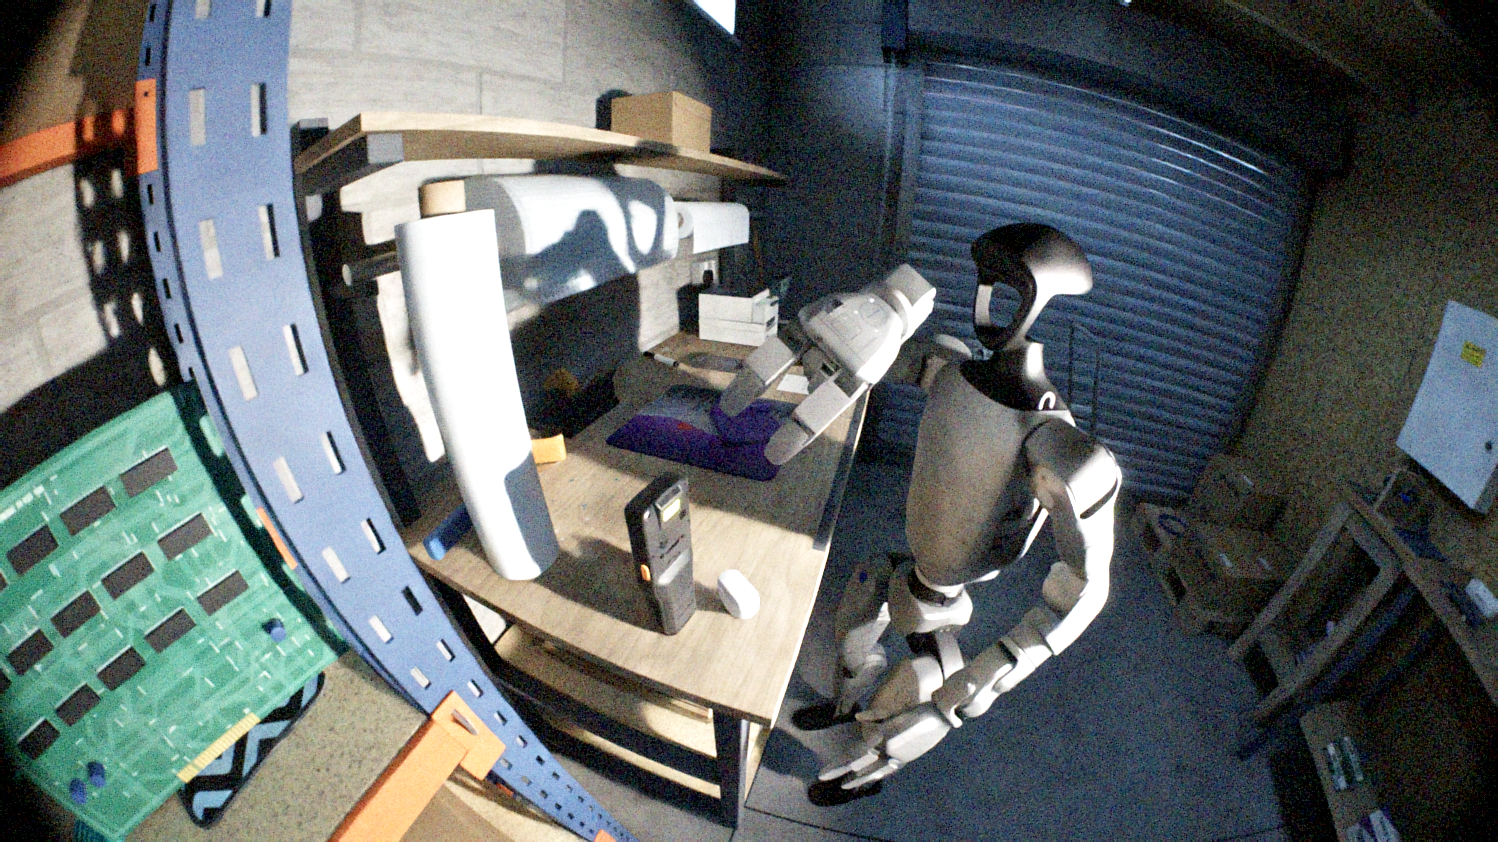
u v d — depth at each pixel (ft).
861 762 1.444
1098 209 4.818
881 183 5.876
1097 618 4.515
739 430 2.775
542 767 1.031
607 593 1.613
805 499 2.216
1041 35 3.449
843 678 3.112
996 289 5.893
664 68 3.173
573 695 2.377
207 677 0.379
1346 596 2.319
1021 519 1.543
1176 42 2.719
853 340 1.125
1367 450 2.395
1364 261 2.282
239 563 0.489
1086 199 4.810
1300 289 3.713
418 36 1.225
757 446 2.640
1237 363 4.778
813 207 6.367
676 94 2.377
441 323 1.015
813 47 5.128
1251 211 3.716
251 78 0.203
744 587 1.511
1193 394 5.319
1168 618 4.294
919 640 2.069
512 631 2.741
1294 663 2.432
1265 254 3.859
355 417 1.469
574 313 3.057
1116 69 3.323
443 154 1.417
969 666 1.523
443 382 1.094
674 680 1.303
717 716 1.512
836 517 2.100
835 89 5.374
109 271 0.396
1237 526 4.308
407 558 0.616
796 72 5.396
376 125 0.791
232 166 0.233
